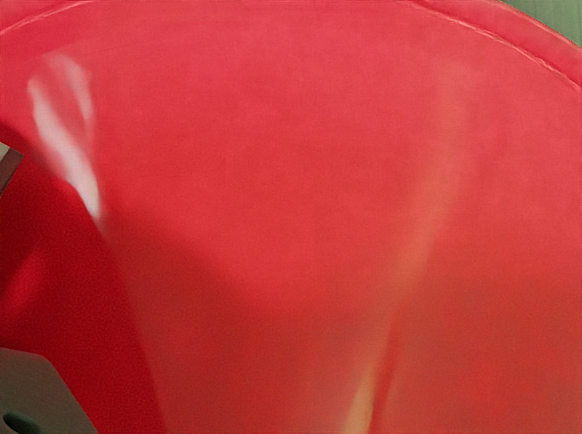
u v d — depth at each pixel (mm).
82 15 165
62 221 157
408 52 162
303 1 162
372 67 160
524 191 162
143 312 150
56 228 157
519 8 634
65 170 159
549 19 616
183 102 158
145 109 158
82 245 155
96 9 165
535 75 167
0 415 91
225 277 151
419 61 162
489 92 163
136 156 157
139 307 151
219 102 158
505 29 166
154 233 153
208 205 153
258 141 156
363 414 148
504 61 166
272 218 153
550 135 166
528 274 160
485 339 156
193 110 157
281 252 152
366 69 160
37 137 161
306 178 155
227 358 147
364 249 153
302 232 152
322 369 148
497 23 165
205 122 157
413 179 157
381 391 149
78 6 166
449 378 153
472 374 154
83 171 158
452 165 159
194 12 162
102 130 159
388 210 155
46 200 158
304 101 158
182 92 158
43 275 156
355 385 148
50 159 160
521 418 158
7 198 161
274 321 149
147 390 147
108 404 148
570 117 168
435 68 162
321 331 149
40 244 157
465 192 159
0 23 168
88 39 163
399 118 159
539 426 160
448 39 164
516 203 161
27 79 164
